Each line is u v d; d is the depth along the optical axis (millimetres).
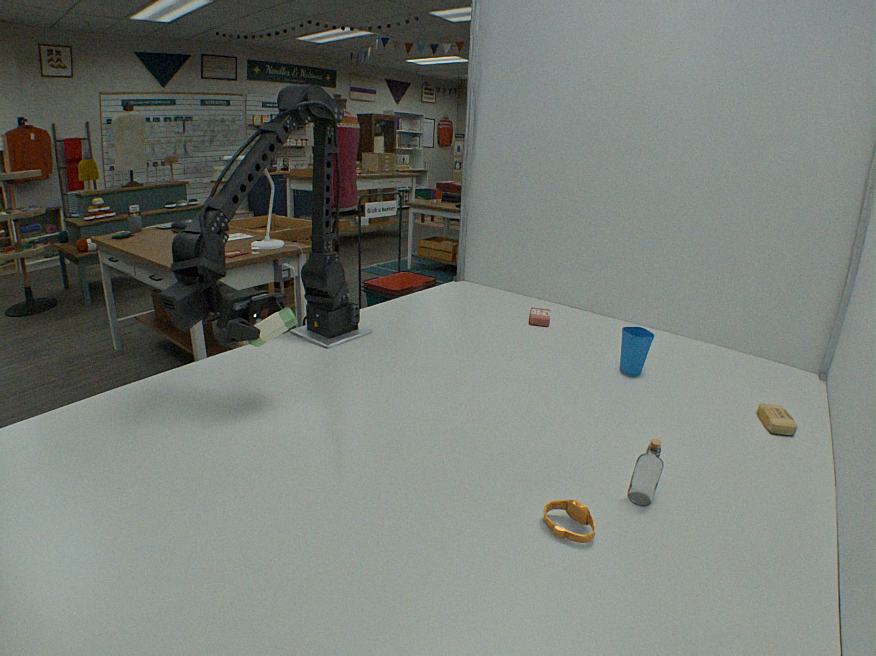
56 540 507
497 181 1580
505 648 450
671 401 970
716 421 895
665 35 1132
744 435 846
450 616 487
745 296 1206
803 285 1101
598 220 1410
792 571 524
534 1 1317
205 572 510
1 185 4312
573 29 1278
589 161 1375
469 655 442
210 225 767
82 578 464
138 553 518
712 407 949
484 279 1718
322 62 7762
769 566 537
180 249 762
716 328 1278
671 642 447
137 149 3992
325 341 1156
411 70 9263
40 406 2198
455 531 613
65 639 388
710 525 621
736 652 424
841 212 995
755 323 1206
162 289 2193
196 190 6647
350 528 606
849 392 792
